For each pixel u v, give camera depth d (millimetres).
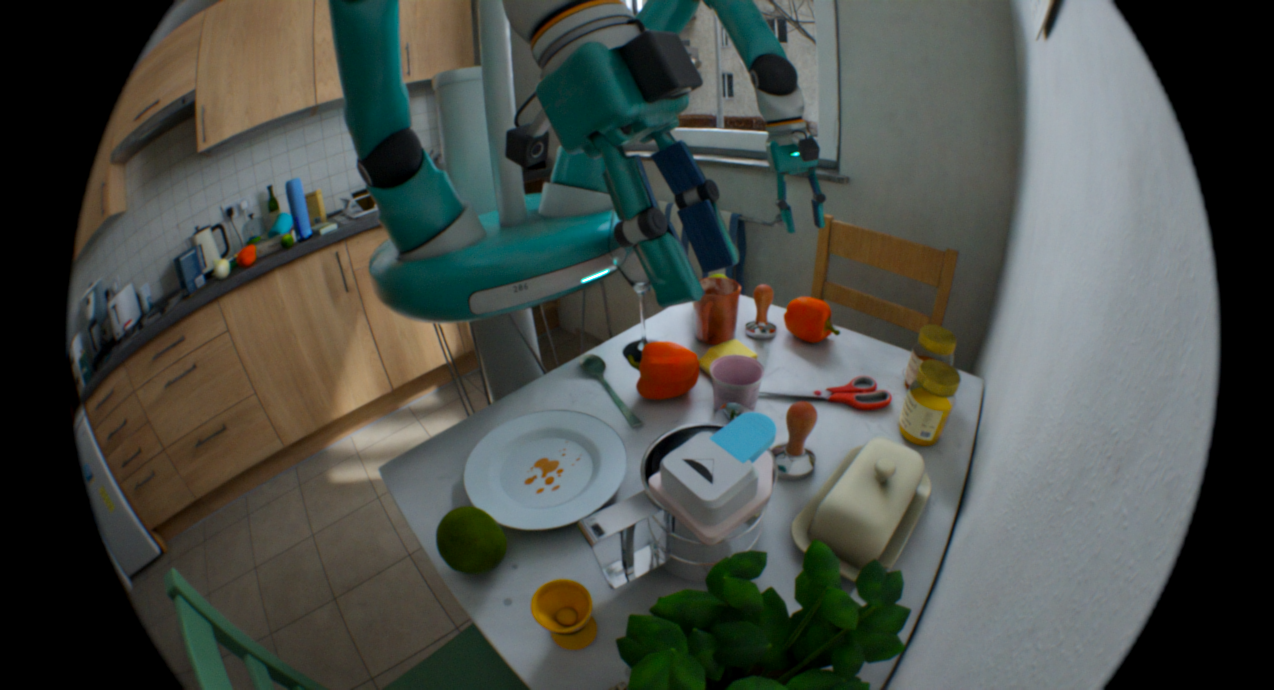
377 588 1004
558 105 203
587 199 722
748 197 1306
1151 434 58
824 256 1070
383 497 1345
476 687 463
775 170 593
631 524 315
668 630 175
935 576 340
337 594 949
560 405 619
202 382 982
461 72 690
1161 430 50
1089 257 166
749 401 553
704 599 203
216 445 1056
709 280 759
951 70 702
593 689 272
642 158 1482
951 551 330
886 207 1004
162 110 587
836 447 506
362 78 368
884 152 941
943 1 610
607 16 181
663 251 221
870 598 152
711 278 758
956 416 521
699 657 161
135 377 685
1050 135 294
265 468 1307
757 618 189
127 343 637
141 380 715
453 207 603
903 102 839
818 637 187
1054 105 256
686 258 226
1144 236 79
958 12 599
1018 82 569
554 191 726
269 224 1444
